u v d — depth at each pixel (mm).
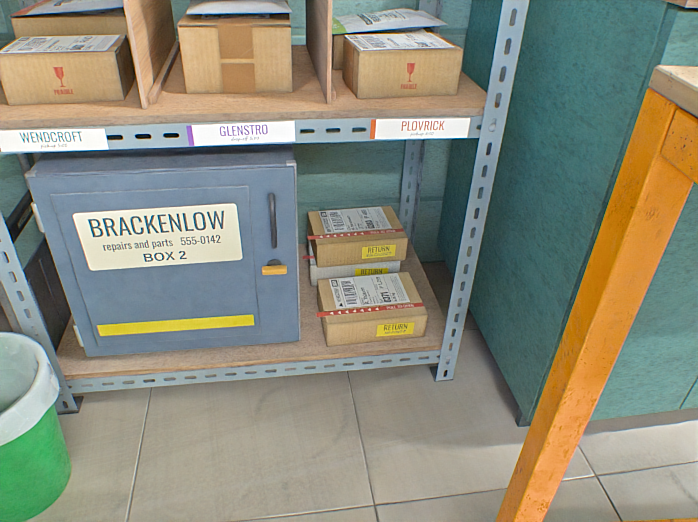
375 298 1083
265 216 871
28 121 706
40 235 1256
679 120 351
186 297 937
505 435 1011
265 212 867
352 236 1162
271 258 920
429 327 1107
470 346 1208
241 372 1026
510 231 975
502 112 792
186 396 1067
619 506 895
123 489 897
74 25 830
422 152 1239
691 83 339
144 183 808
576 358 493
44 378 770
